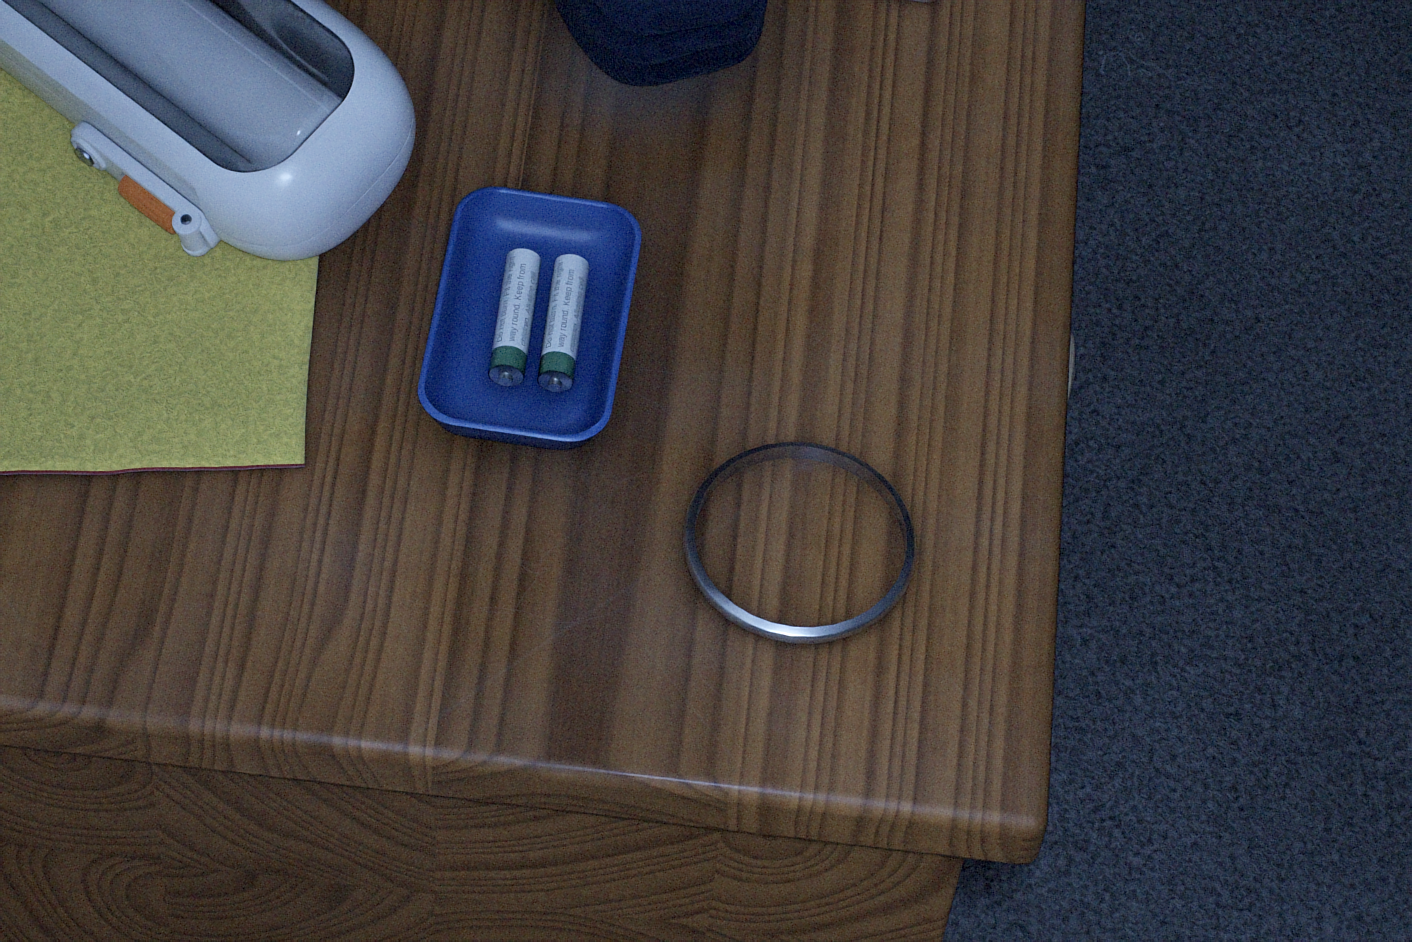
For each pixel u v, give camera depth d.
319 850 1.075
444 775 1.008
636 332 1.084
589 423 1.058
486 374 1.069
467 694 1.013
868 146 1.128
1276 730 2.028
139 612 1.020
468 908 1.096
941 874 1.052
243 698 1.007
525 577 1.035
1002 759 1.013
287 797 1.051
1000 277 1.104
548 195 1.092
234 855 1.082
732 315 1.090
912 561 1.041
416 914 1.102
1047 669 1.031
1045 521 1.057
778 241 1.106
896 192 1.119
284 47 1.077
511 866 1.072
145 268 1.083
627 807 1.013
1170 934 1.955
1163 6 2.313
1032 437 1.073
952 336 1.091
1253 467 2.124
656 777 1.003
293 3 1.066
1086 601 2.066
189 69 1.062
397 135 1.062
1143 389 2.149
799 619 1.033
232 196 1.047
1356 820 2.000
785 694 1.019
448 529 1.042
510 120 1.124
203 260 1.084
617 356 1.061
